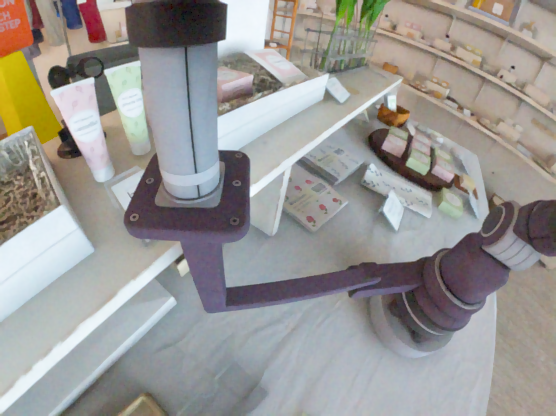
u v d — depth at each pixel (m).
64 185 0.241
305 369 0.308
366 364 0.318
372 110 1.090
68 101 0.178
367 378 0.302
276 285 0.251
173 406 0.246
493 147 1.750
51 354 0.123
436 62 1.806
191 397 0.260
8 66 0.393
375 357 0.326
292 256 0.449
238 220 0.101
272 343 0.332
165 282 0.375
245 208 0.107
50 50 1.166
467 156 0.944
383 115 0.966
